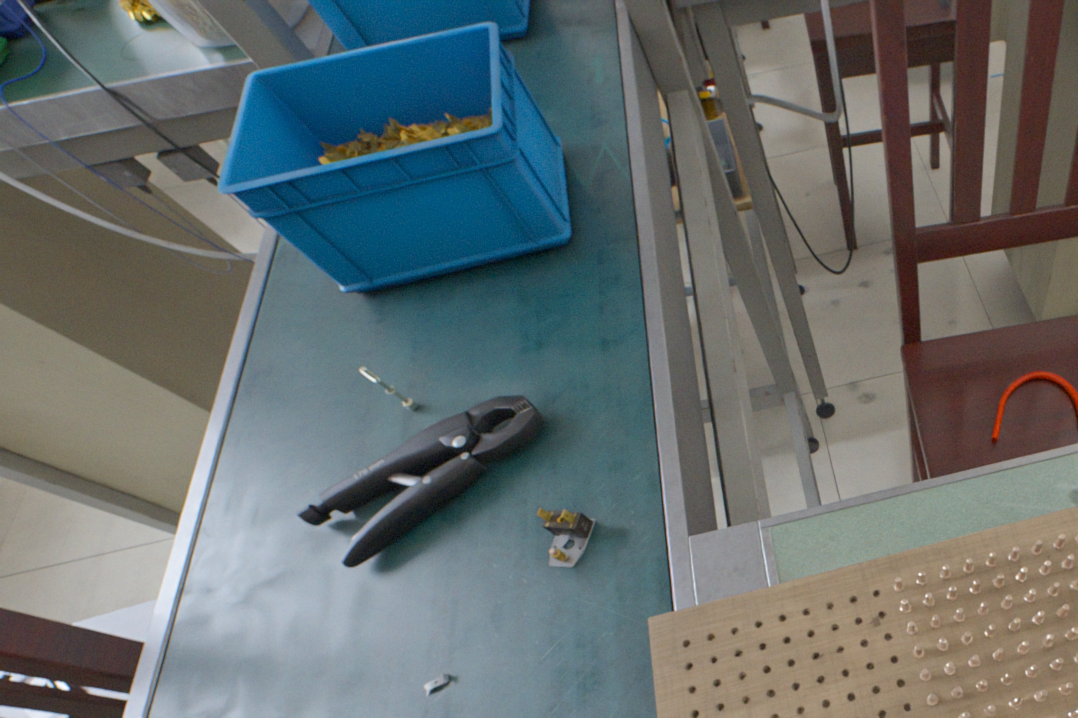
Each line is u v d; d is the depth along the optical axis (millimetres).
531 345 390
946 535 319
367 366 389
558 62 527
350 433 367
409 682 300
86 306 801
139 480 1008
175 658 311
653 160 495
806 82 1829
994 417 724
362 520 340
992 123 1704
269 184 340
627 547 325
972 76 531
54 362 796
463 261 412
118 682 379
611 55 527
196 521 345
